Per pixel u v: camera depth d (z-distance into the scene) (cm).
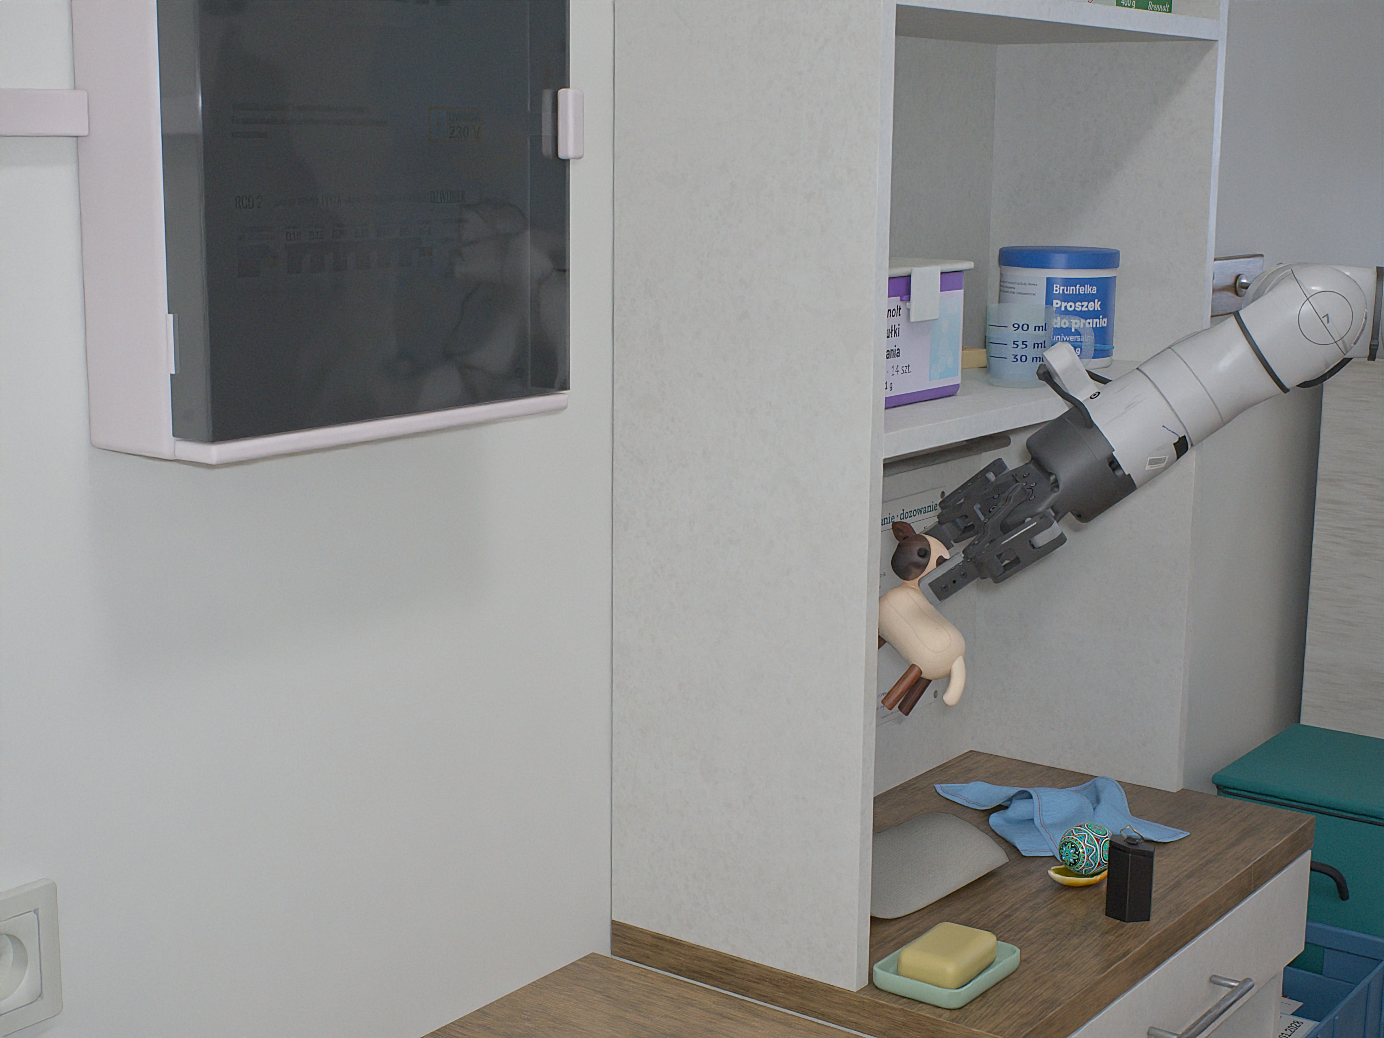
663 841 156.7
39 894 115.1
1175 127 184.2
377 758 137.5
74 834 117.7
